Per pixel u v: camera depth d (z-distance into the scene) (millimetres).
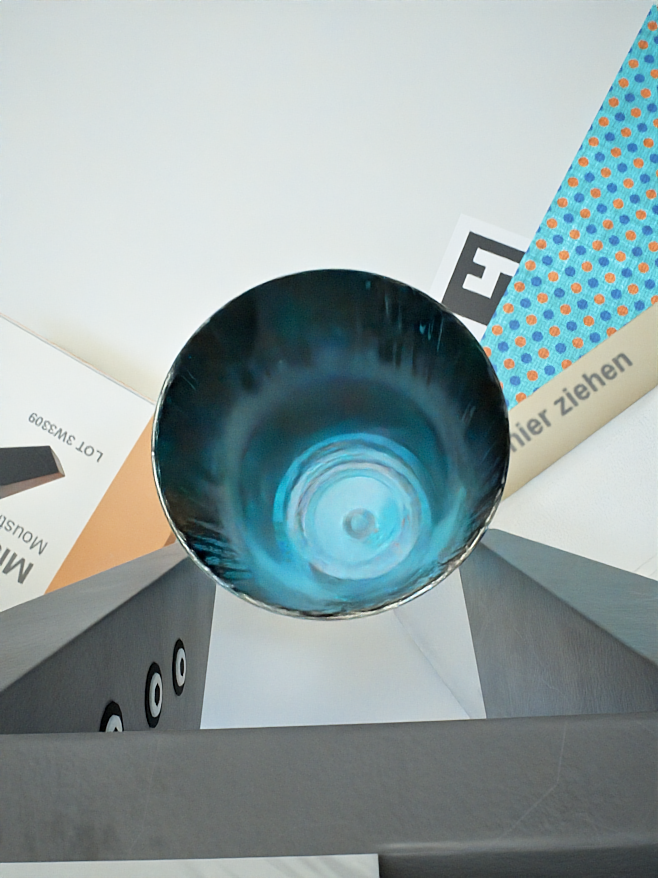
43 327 417
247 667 387
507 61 433
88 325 416
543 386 398
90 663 74
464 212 420
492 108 429
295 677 386
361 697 383
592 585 83
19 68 441
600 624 66
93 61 440
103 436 284
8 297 420
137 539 278
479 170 424
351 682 384
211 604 140
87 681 73
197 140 431
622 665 60
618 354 400
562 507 340
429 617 335
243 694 385
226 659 388
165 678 103
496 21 437
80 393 287
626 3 437
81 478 282
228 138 430
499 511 349
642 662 56
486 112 429
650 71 428
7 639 71
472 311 411
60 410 286
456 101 430
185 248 421
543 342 406
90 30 443
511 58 433
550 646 82
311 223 422
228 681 386
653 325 402
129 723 85
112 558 277
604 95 429
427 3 440
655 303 403
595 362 399
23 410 286
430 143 427
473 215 420
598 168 420
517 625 97
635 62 429
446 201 421
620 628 64
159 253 421
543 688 85
